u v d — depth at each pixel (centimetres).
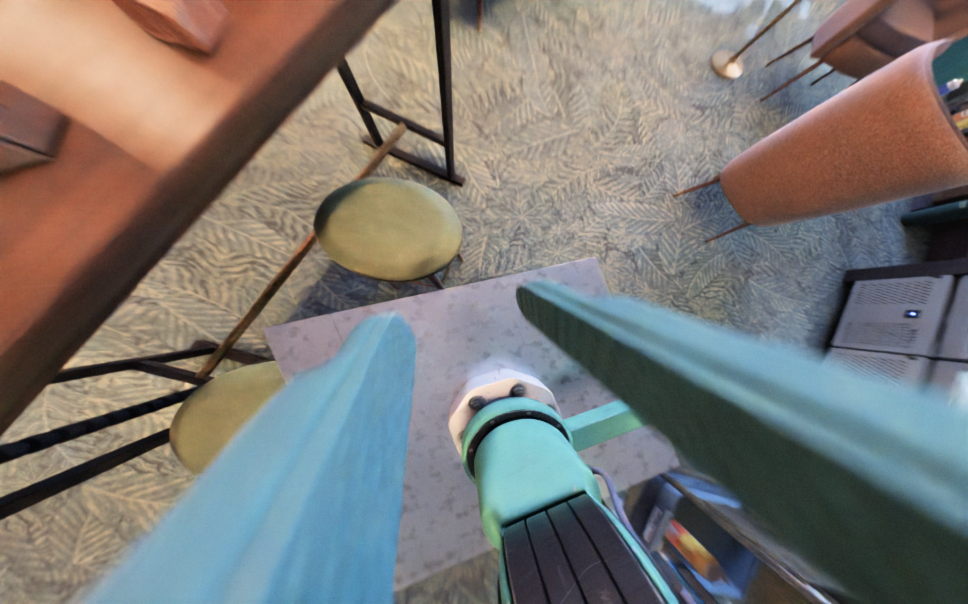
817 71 164.8
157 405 48.5
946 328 118.1
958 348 110.4
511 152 119.2
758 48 155.4
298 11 20.0
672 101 139.9
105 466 41.1
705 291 136.8
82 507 82.4
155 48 18.0
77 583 81.1
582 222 124.5
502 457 17.8
